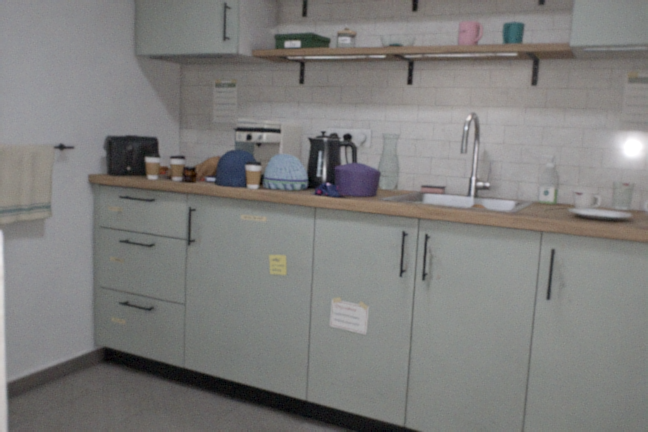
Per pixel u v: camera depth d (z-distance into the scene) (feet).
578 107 7.676
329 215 7.238
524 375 6.384
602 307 5.977
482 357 6.568
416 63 8.563
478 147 7.996
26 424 7.384
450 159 8.477
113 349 9.396
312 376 7.564
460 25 7.654
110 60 9.055
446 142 8.480
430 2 8.390
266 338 7.822
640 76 7.330
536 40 7.822
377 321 7.090
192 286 8.291
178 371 8.838
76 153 8.673
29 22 7.799
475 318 6.561
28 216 7.810
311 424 7.743
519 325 6.357
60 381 8.674
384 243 6.954
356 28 8.918
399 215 6.771
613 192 7.590
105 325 9.122
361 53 8.129
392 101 8.777
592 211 6.609
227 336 8.103
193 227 8.184
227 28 8.601
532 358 6.330
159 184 8.294
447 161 8.499
